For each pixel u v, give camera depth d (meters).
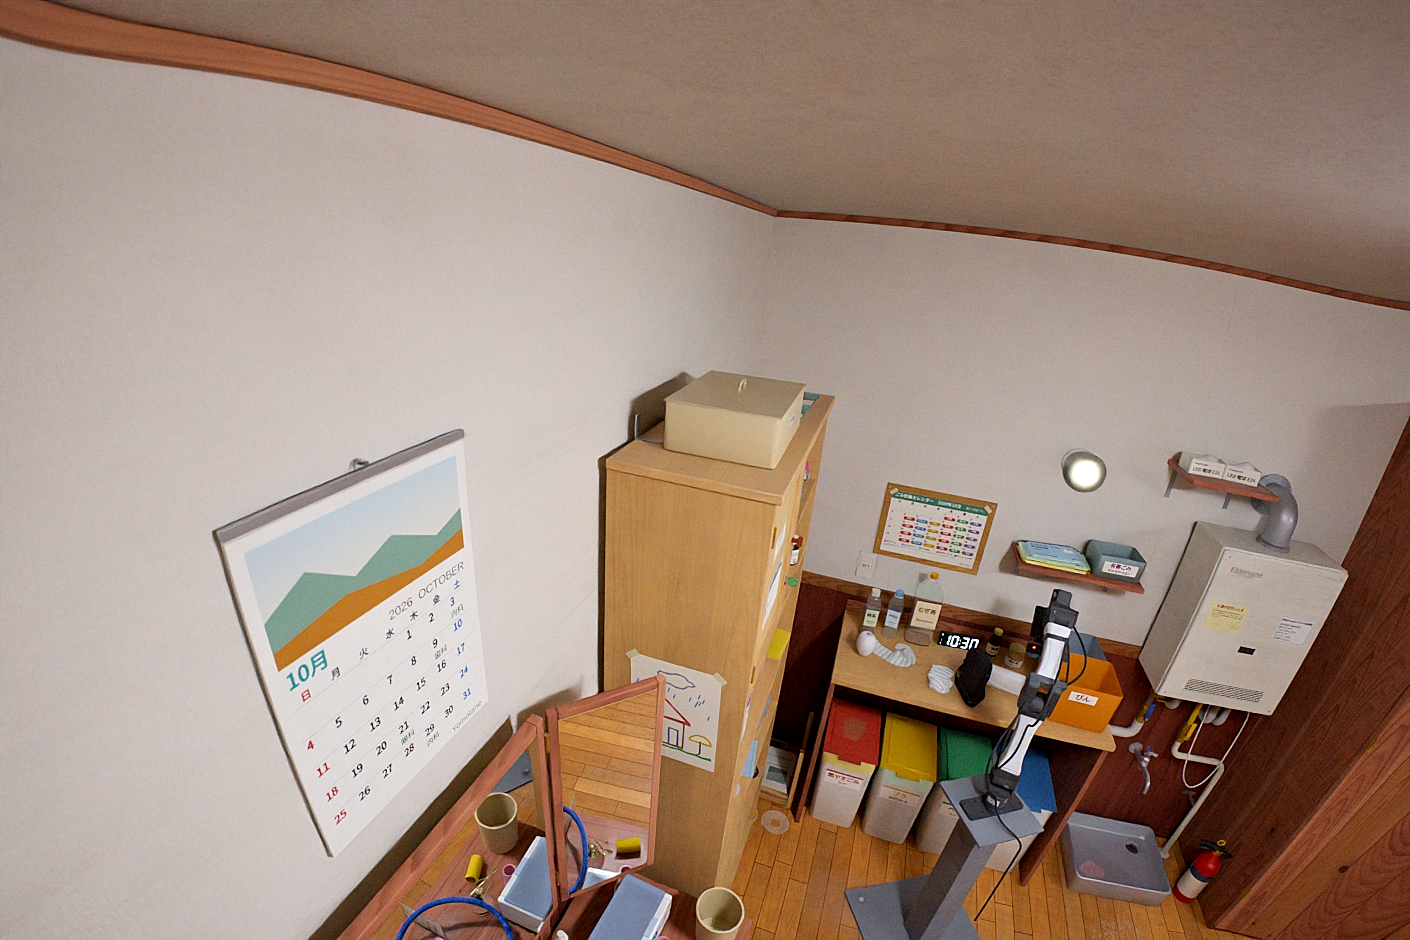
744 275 1.765
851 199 1.385
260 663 0.457
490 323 0.695
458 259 0.620
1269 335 1.495
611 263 0.955
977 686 1.811
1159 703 1.971
